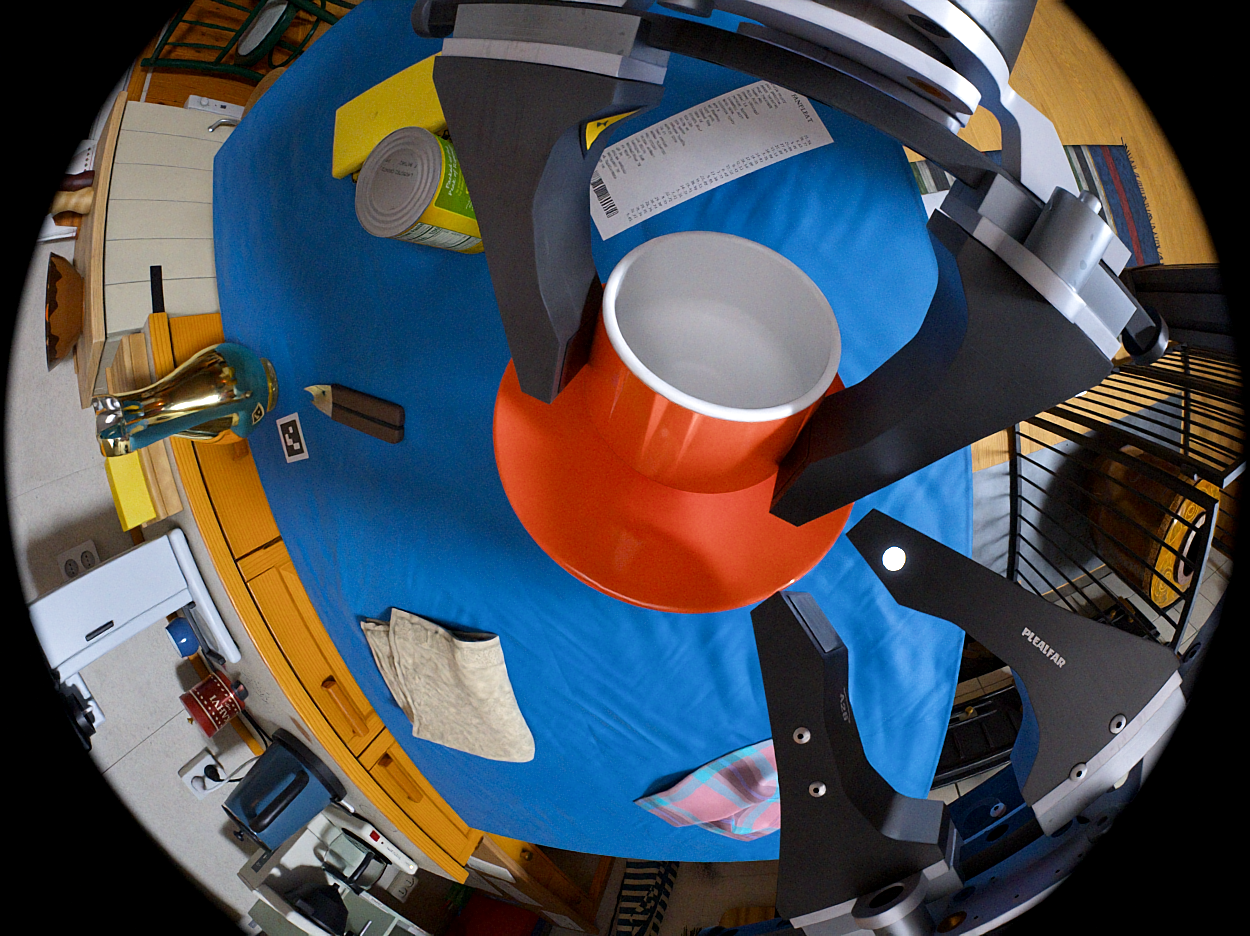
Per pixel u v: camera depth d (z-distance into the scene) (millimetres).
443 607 430
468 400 359
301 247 371
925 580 73
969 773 538
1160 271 144
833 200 254
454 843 616
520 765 484
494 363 345
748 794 374
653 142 272
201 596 432
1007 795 78
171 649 558
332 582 481
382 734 607
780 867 64
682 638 366
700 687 376
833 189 252
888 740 344
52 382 357
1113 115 487
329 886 408
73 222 305
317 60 310
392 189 223
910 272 252
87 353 349
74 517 394
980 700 683
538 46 56
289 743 493
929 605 71
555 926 919
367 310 365
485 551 394
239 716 643
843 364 281
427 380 365
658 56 63
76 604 220
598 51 54
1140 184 528
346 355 384
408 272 345
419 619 436
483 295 333
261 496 543
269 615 496
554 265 93
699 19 234
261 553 518
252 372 369
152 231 428
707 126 260
